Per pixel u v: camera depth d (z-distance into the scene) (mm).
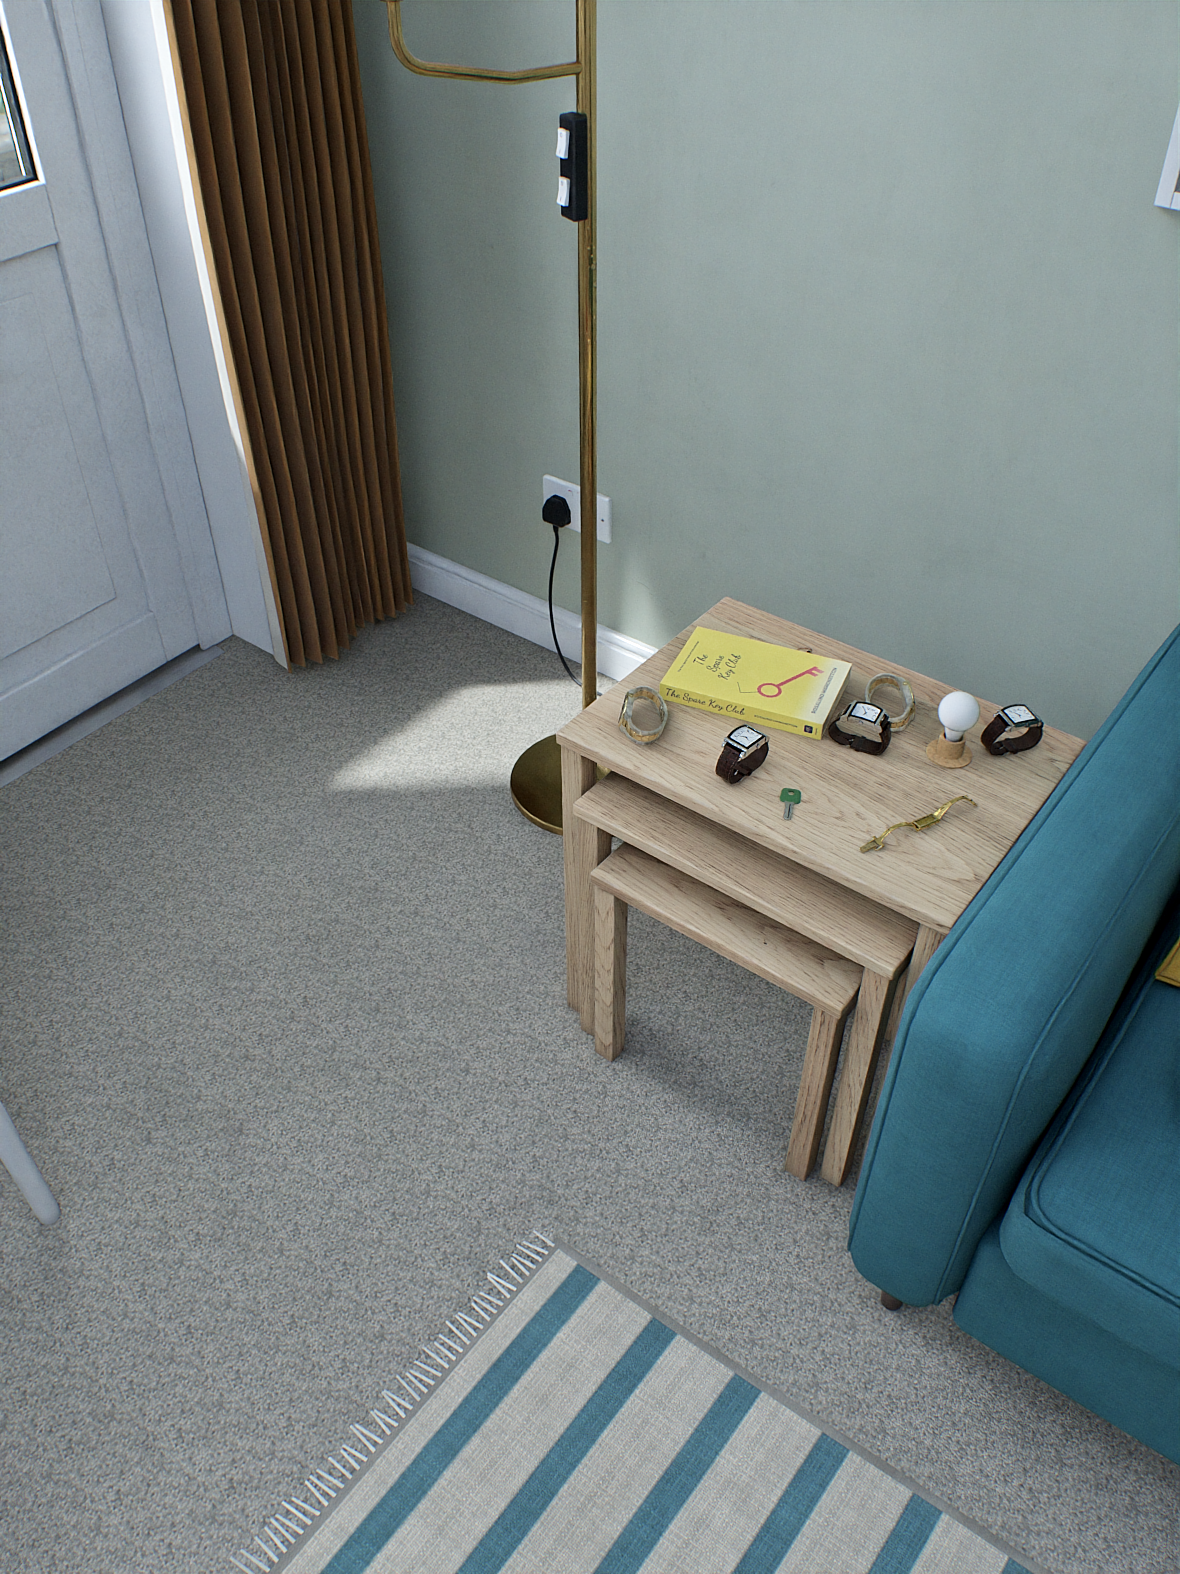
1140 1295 1049
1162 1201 1087
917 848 1332
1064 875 1147
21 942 1908
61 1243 1538
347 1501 1314
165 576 2333
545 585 2396
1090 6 1332
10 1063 1741
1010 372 1616
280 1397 1399
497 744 2251
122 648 2321
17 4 1699
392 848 2056
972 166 1505
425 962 1876
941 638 1904
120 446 2140
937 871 1307
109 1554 1273
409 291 2204
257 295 1899
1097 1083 1205
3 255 1838
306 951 1893
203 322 2034
